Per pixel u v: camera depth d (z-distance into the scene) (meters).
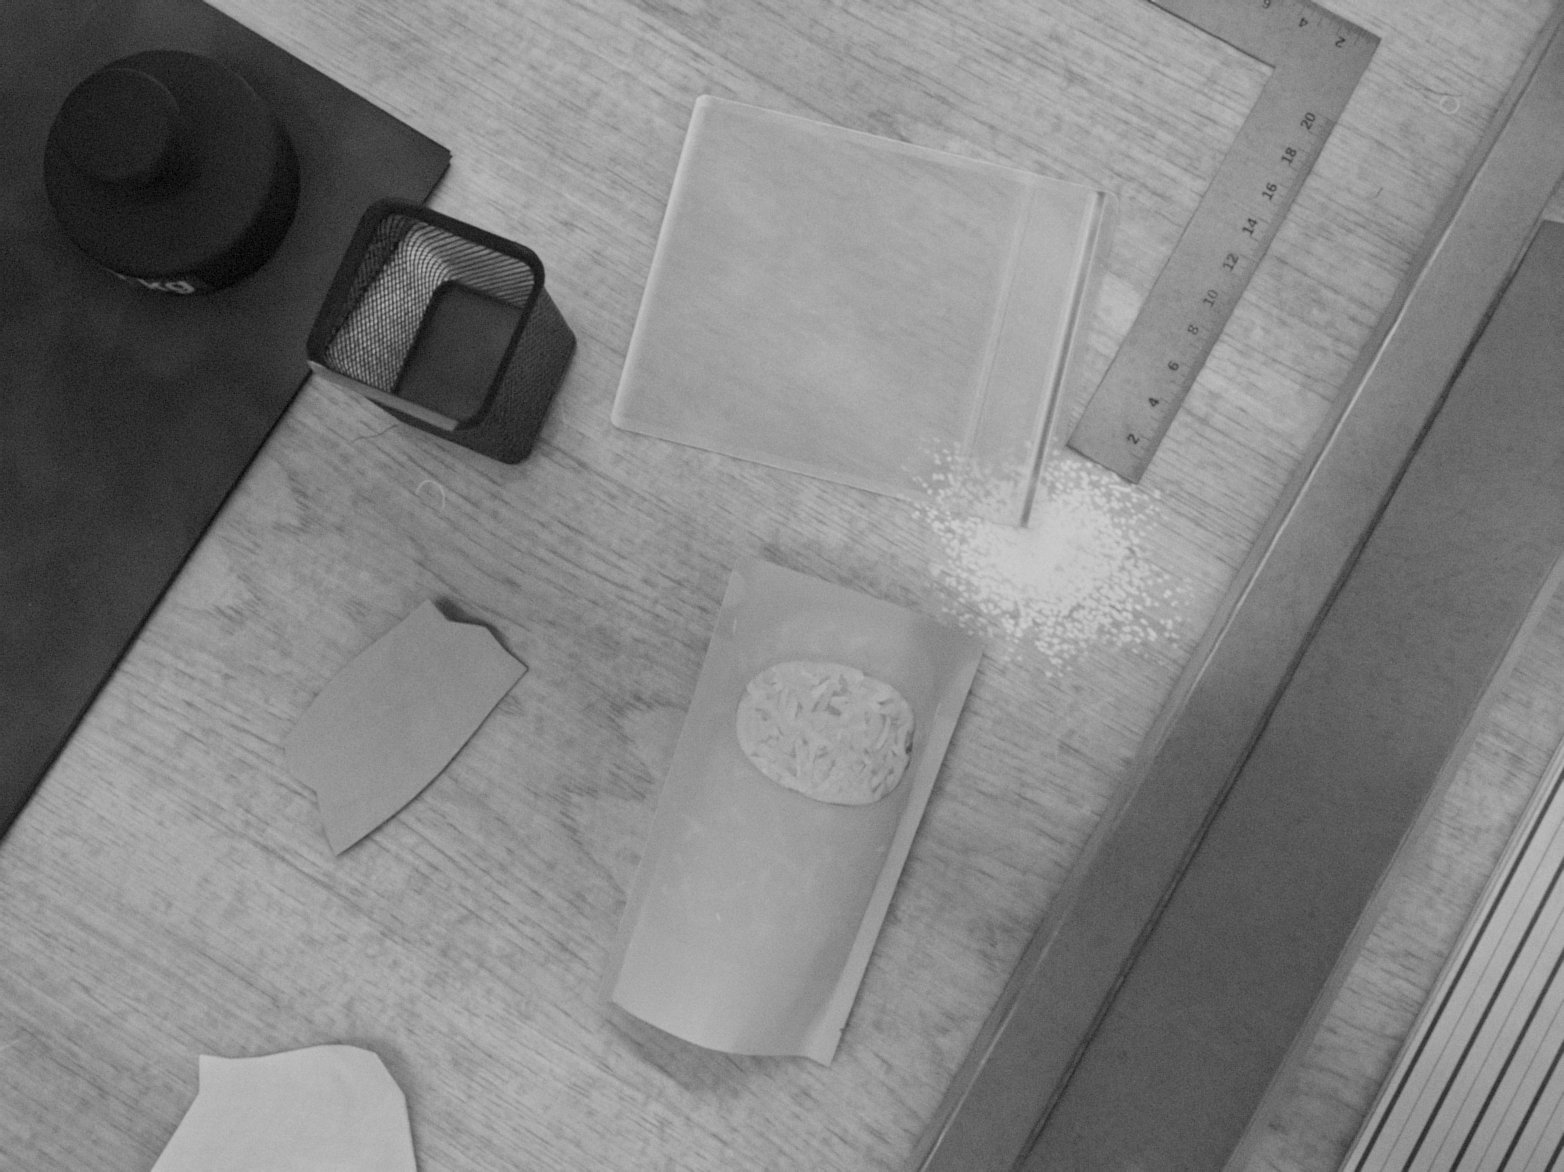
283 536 0.655
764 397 0.659
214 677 0.648
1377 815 0.564
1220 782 0.599
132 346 0.658
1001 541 0.650
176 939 0.636
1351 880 0.559
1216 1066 0.559
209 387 0.655
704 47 0.678
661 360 0.662
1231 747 0.601
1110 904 0.595
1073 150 0.670
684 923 0.585
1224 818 0.599
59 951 0.636
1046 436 0.654
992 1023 0.601
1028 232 0.666
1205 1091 0.558
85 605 0.645
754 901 0.583
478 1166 0.623
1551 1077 0.615
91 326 0.659
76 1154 0.626
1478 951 0.622
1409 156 0.667
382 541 0.654
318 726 0.643
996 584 0.647
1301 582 0.608
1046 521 0.650
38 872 0.640
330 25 0.682
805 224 0.668
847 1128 0.623
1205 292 0.660
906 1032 0.627
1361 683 0.589
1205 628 0.645
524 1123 0.625
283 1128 0.624
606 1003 0.630
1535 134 0.629
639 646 0.647
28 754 0.638
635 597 0.650
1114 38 0.676
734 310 0.664
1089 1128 0.578
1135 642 0.644
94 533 0.649
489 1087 0.627
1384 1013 0.625
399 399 0.555
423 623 0.639
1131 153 0.669
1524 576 0.569
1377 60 0.673
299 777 0.640
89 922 0.637
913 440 0.656
